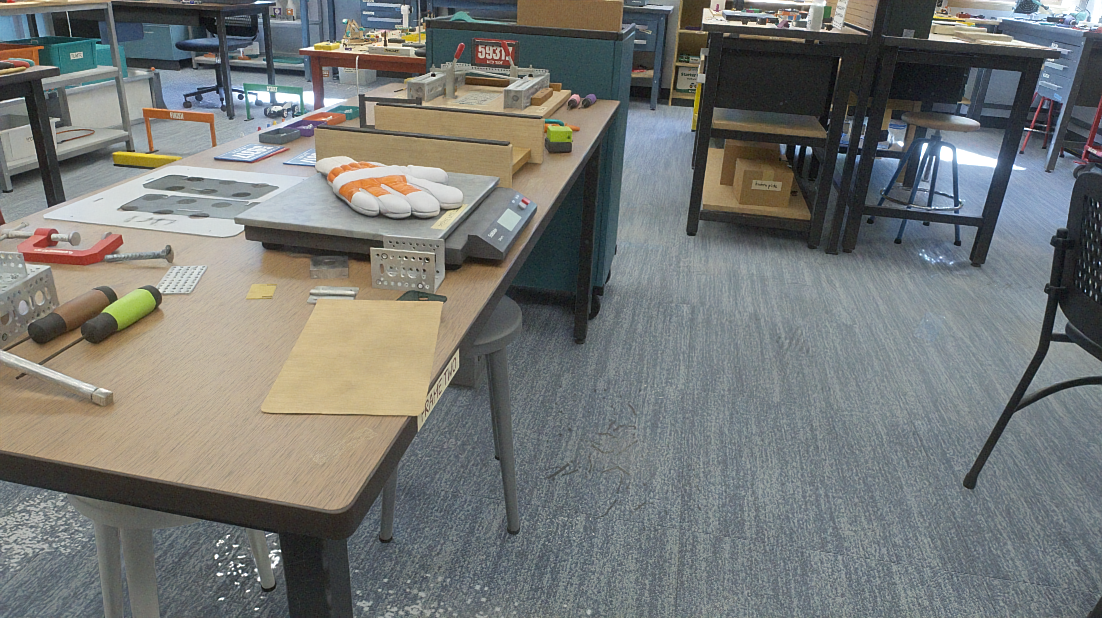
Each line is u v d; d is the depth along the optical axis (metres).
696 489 1.760
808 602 1.456
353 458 0.573
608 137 2.262
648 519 1.656
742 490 1.765
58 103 4.325
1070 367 2.424
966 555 1.595
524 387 2.144
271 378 0.673
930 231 3.691
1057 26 5.153
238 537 1.539
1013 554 1.603
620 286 2.853
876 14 2.907
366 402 0.643
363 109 1.597
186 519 0.956
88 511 0.952
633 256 3.155
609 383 2.188
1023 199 4.362
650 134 5.480
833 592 1.482
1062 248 1.524
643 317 2.611
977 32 3.269
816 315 2.700
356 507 0.531
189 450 0.571
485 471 1.783
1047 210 4.171
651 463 1.845
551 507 1.677
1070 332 1.561
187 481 0.538
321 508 0.520
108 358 0.690
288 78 7.059
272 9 7.333
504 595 1.436
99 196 1.121
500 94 2.021
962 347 2.520
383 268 0.922
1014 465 1.907
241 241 0.982
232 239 0.987
